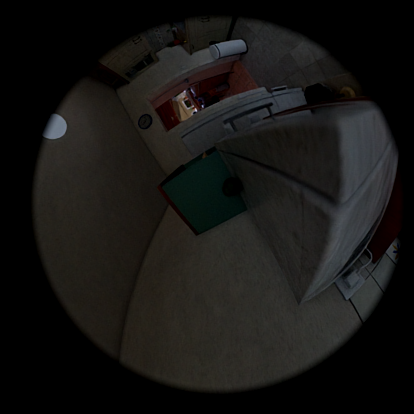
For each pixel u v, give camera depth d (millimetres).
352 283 114
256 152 85
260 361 101
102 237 540
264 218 199
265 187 106
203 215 652
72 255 261
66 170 328
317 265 54
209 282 415
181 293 418
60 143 237
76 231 349
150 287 518
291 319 173
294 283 153
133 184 1112
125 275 568
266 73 1061
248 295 304
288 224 88
